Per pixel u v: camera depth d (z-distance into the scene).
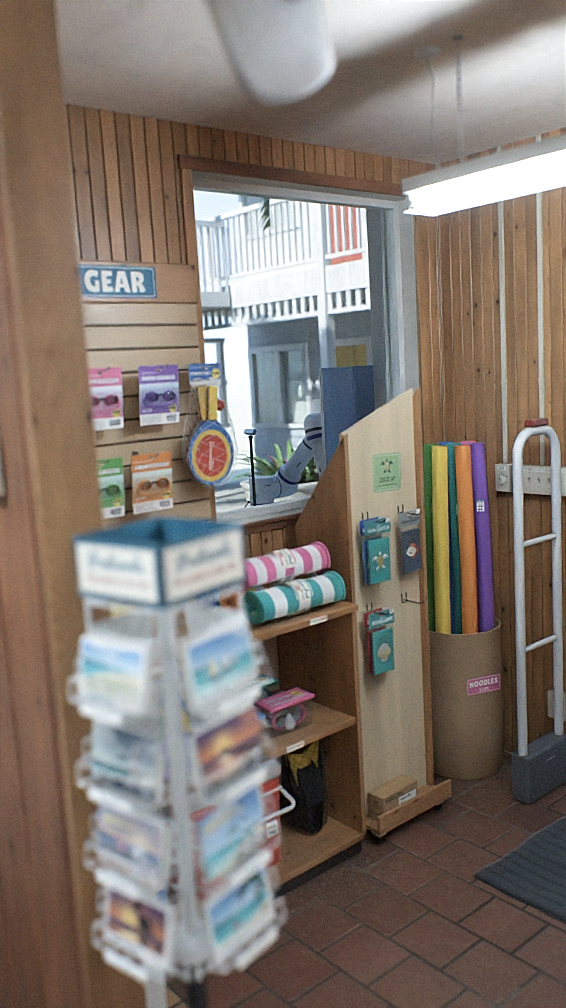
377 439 3.146
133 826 1.401
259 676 3.196
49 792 1.800
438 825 3.302
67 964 1.859
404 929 2.704
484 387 3.710
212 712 1.582
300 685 3.261
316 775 3.116
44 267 1.593
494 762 3.664
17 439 1.672
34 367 1.595
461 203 2.354
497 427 3.685
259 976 2.532
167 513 2.963
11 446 1.699
